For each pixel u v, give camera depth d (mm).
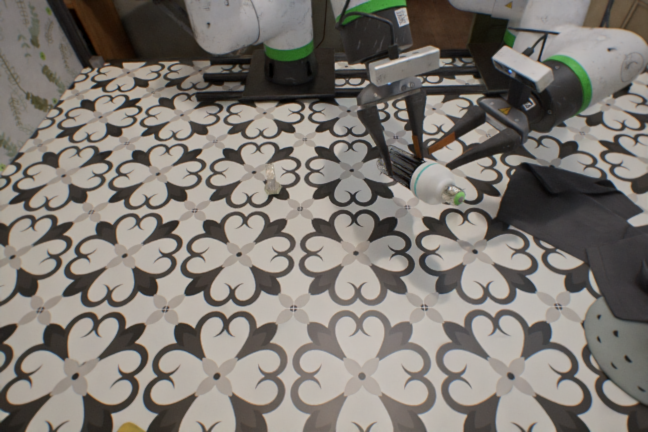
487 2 961
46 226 803
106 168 911
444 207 795
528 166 853
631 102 997
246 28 883
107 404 575
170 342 633
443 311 649
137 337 641
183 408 568
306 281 696
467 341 615
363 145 929
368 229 766
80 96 1114
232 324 649
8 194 868
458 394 565
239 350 620
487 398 560
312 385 581
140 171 900
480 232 751
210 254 742
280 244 751
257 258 732
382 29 530
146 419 560
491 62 1098
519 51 731
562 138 918
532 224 756
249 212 807
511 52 571
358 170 875
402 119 988
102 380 598
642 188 807
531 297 659
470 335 621
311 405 564
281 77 1050
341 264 716
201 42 884
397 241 745
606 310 631
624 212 766
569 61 591
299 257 730
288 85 1062
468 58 1167
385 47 536
